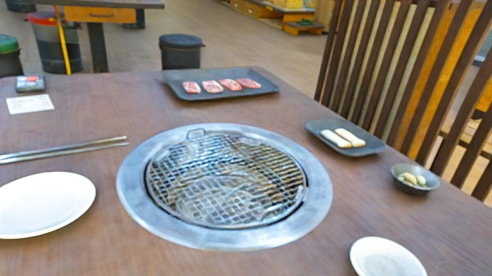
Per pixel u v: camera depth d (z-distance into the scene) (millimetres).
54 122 742
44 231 454
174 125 780
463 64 1417
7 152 631
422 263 487
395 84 1707
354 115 1981
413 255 468
